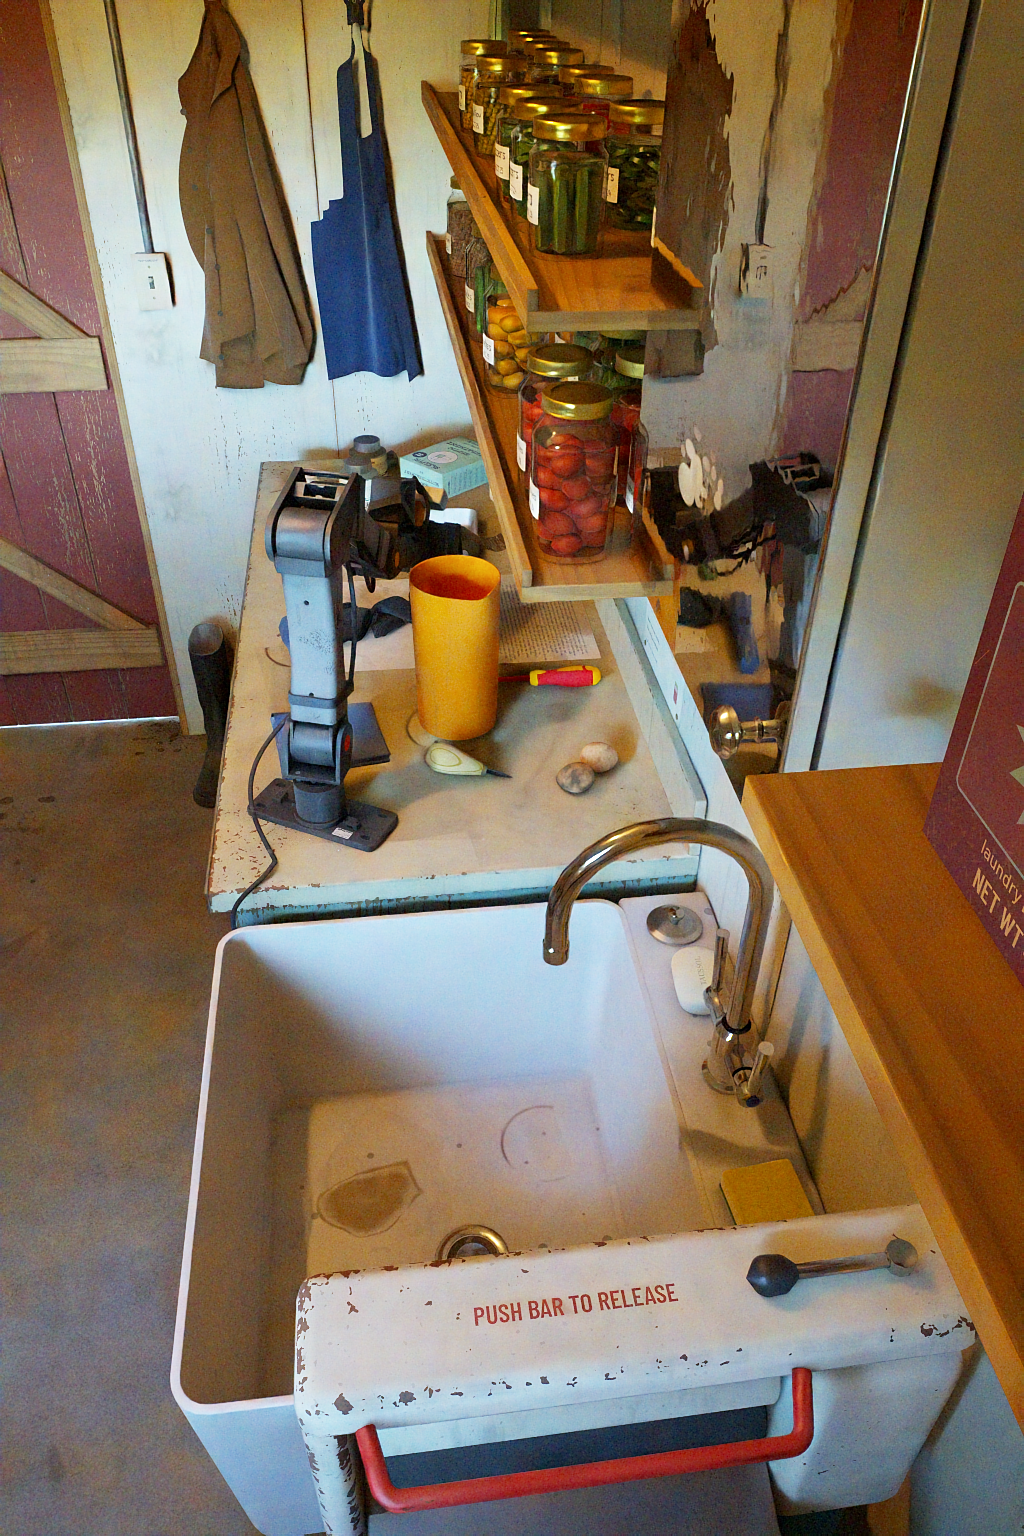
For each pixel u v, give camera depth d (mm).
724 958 1184
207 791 2854
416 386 2635
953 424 554
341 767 1419
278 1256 1350
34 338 2519
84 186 2297
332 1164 1451
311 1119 1505
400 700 1713
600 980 1465
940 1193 356
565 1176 1444
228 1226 1187
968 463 568
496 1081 1555
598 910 1408
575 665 1740
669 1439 762
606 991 1460
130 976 2423
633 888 1466
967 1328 683
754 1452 639
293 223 2392
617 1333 672
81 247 2434
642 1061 1287
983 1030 408
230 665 3014
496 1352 662
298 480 1332
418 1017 1470
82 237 2422
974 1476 813
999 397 549
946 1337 682
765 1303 688
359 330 2527
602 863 973
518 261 1086
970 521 589
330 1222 1387
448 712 1601
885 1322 680
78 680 3068
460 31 2223
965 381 542
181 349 2515
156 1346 1800
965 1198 354
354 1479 717
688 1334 672
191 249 2395
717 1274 702
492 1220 1393
